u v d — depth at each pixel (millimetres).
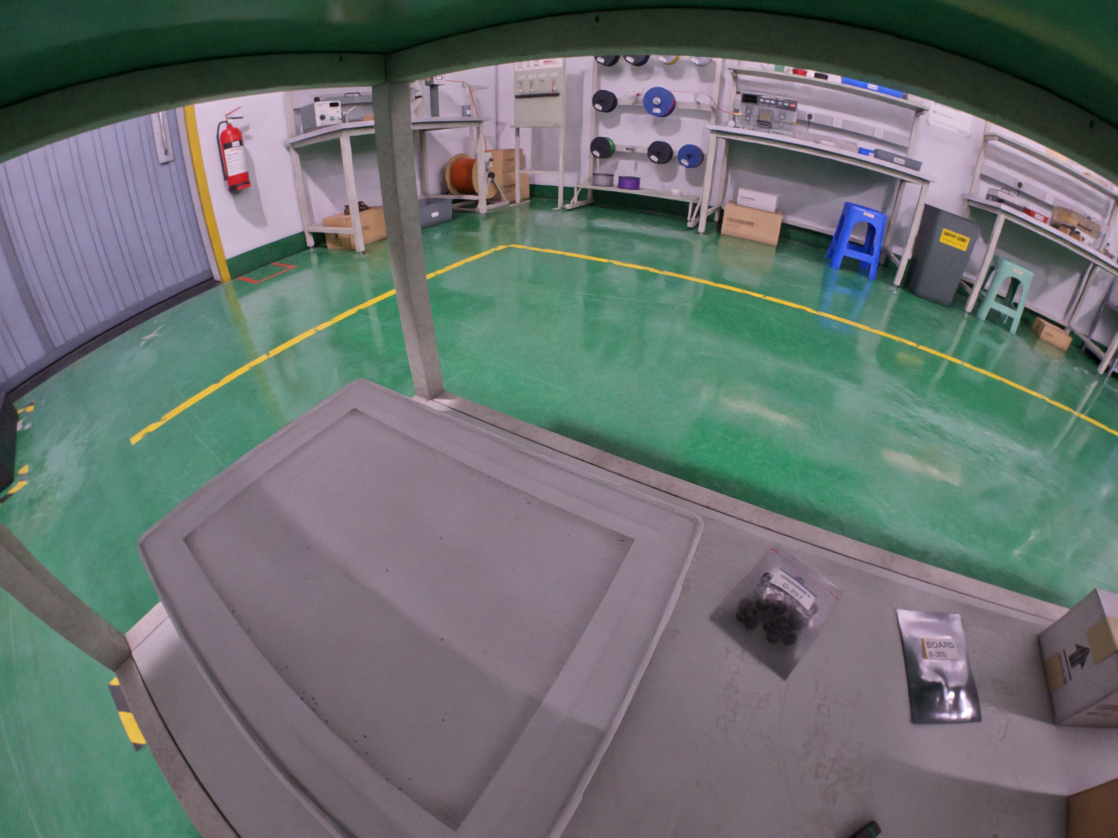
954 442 961
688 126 2944
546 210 3309
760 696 331
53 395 987
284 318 1492
